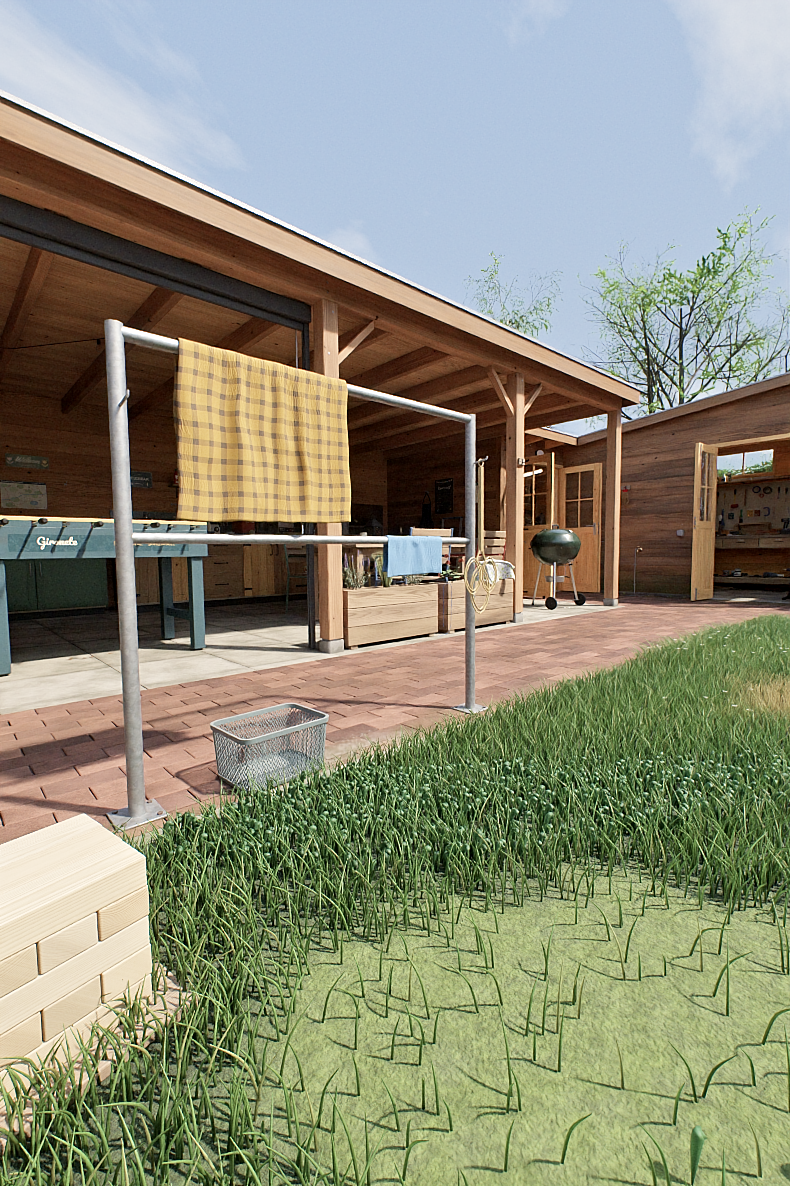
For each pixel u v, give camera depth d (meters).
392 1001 0.786
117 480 1.271
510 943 0.900
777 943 0.894
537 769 1.532
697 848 1.179
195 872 1.080
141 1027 0.728
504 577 4.721
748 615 5.261
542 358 4.694
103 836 0.806
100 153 2.326
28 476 5.786
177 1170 0.574
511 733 1.748
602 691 2.336
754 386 6.435
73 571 5.725
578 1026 0.742
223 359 1.430
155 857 1.120
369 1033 0.734
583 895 1.023
